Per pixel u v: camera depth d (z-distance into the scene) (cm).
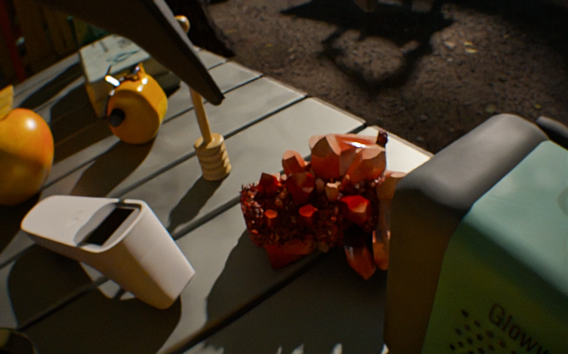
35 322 19.8
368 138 22.3
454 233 9.7
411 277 11.6
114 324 19.2
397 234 11.4
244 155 29.6
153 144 32.8
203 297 20.2
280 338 17.8
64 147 35.3
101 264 17.5
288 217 19.8
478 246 9.2
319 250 21.8
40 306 20.3
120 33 5.9
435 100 175.4
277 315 18.9
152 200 27.0
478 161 10.8
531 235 8.6
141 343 18.2
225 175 27.7
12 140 25.3
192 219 25.0
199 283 20.9
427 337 12.6
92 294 20.9
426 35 240.4
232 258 22.1
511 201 9.6
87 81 36.1
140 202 19.4
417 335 13.0
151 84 32.0
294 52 239.2
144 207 18.8
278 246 19.9
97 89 36.0
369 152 19.7
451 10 281.9
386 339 15.3
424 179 10.6
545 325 7.6
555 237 8.4
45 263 23.2
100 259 17.2
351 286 19.6
